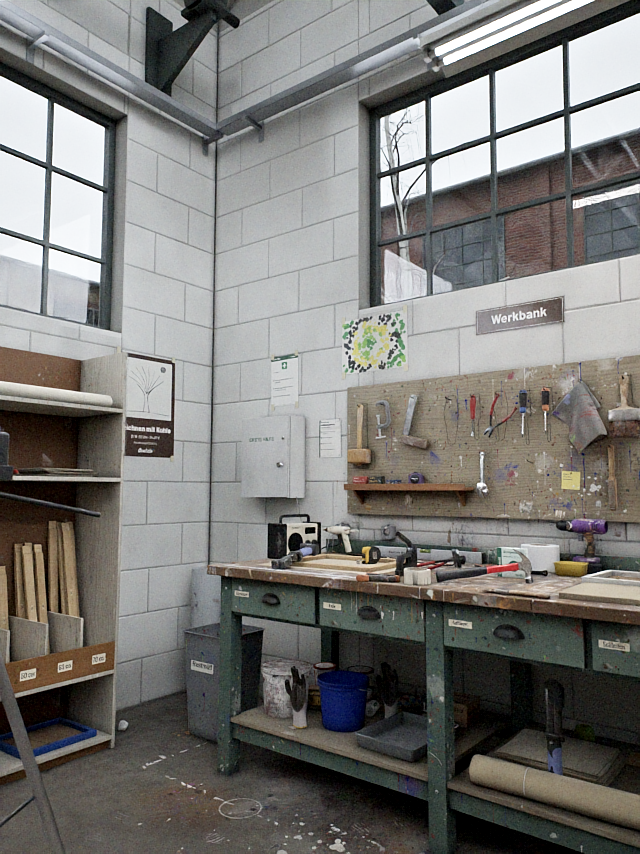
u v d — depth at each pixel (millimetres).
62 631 3209
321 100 3984
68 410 3259
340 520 3667
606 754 2409
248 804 2634
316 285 3900
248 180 4316
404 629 2417
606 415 2825
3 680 1273
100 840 2370
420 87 3691
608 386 2829
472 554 3120
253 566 2947
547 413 2978
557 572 2689
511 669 2910
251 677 3404
